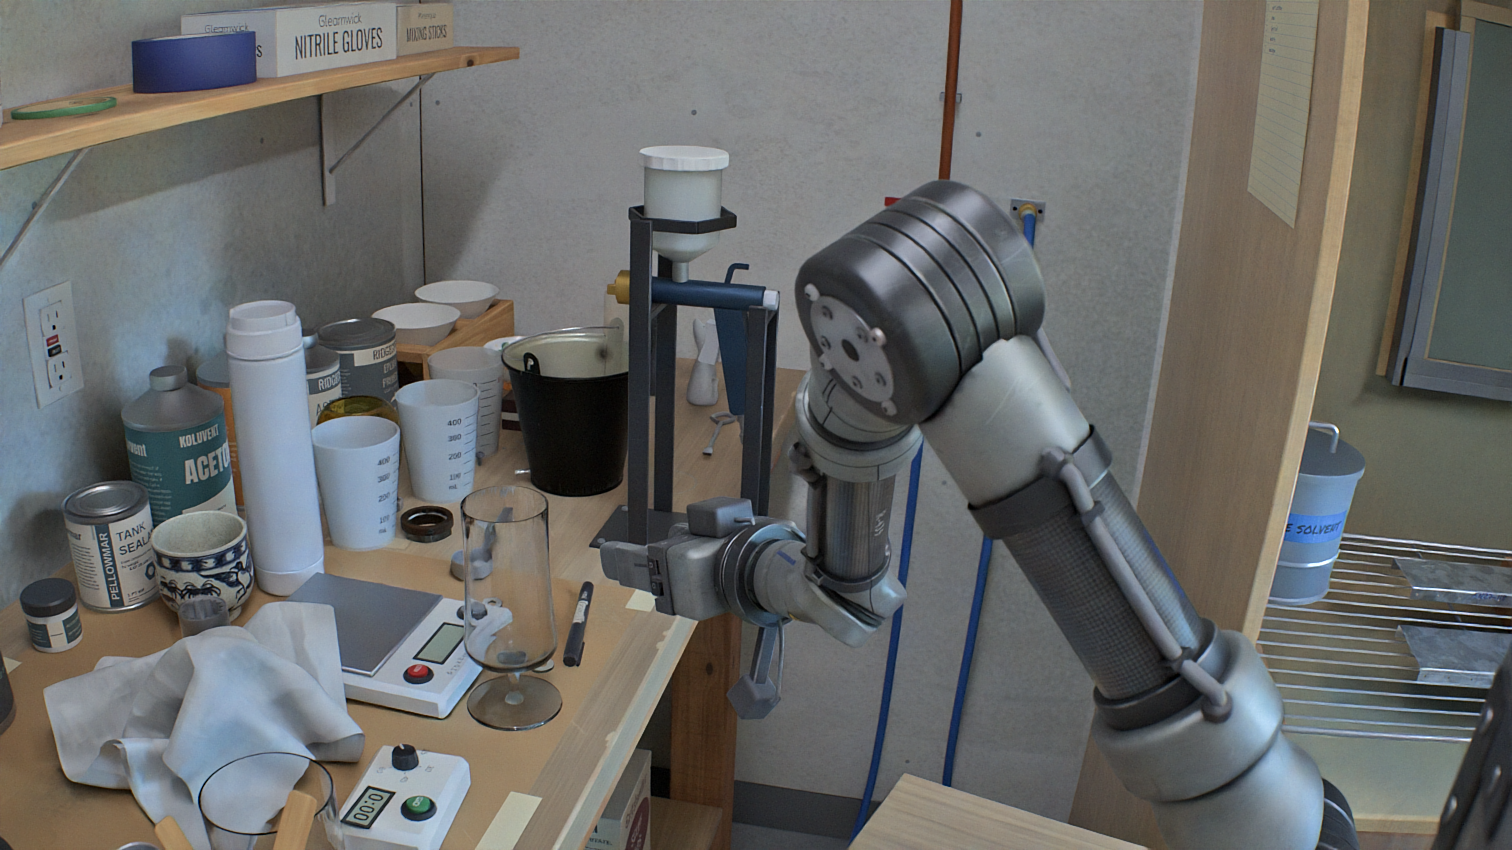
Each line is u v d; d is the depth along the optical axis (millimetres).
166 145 1182
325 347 1403
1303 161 946
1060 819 1966
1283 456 949
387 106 1663
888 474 548
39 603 910
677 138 1699
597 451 1275
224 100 909
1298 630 1410
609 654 1001
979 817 846
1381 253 1378
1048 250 1638
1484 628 1401
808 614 699
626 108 1699
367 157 1629
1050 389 431
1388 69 1296
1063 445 426
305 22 1102
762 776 2063
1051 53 1541
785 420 1561
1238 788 427
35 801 746
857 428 515
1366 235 1375
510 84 1722
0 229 952
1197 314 1407
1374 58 1296
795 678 1975
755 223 1719
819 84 1627
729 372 1129
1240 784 427
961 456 436
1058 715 1894
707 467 1387
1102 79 1538
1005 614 1850
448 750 861
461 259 1840
